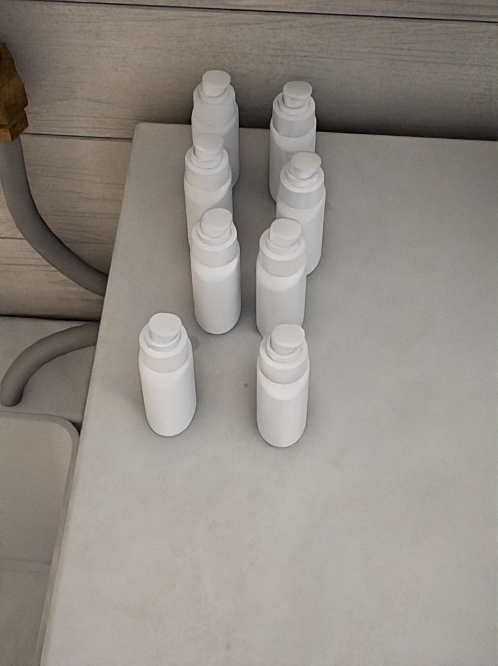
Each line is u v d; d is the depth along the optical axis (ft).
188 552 2.374
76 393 3.758
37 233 3.349
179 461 2.484
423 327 2.657
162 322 2.274
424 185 2.880
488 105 2.974
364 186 2.881
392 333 2.650
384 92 2.968
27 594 4.467
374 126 3.070
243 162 2.928
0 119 2.915
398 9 2.747
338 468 2.470
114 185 3.352
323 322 2.668
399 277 2.733
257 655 2.258
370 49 2.855
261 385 2.334
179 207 2.854
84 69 2.990
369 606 2.308
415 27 2.787
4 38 2.926
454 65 2.874
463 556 2.361
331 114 3.047
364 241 2.790
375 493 2.438
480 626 2.283
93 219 3.488
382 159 2.927
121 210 2.859
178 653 2.263
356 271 2.744
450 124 3.041
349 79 2.941
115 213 3.456
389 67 2.897
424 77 2.915
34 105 3.113
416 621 2.290
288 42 2.858
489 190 2.869
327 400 2.559
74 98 3.079
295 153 2.504
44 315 3.938
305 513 2.416
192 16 2.816
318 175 2.537
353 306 2.691
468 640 2.268
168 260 2.768
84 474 2.471
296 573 2.346
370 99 2.992
